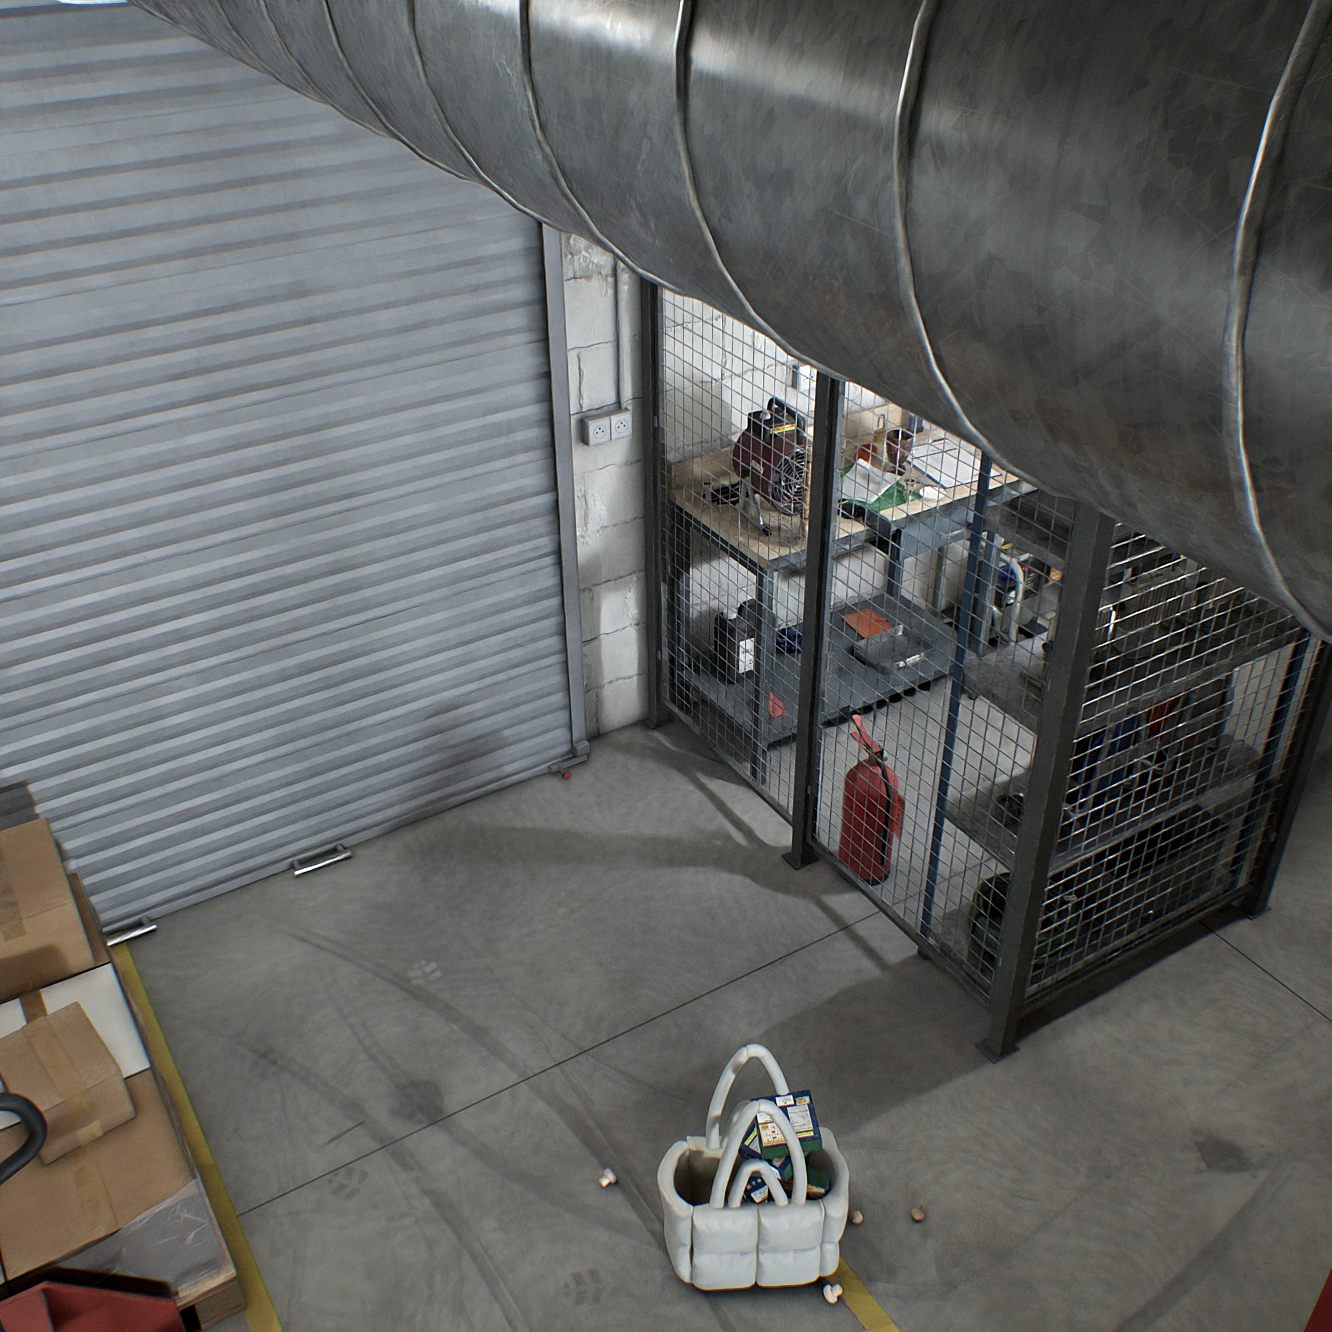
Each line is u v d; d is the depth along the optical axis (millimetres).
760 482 3860
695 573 4726
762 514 4319
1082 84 404
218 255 3372
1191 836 4068
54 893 3313
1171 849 4147
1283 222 355
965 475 4519
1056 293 424
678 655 4795
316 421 3686
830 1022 3771
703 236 592
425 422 3857
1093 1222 3260
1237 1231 3237
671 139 581
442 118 792
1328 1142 3437
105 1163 2946
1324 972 3903
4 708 3600
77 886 3656
